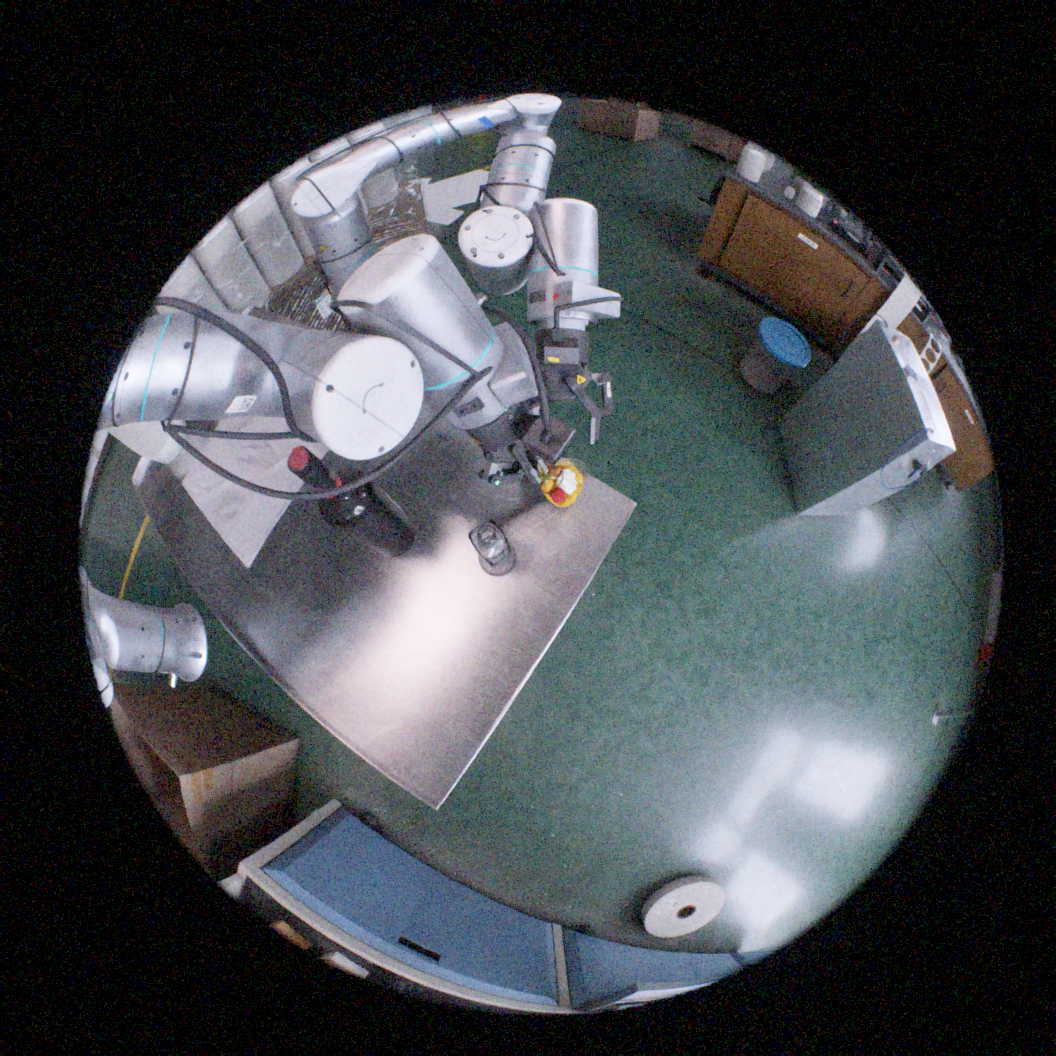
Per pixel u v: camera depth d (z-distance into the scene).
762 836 1.270
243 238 0.637
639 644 1.437
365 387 0.272
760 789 1.319
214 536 0.635
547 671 1.414
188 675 0.558
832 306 1.373
